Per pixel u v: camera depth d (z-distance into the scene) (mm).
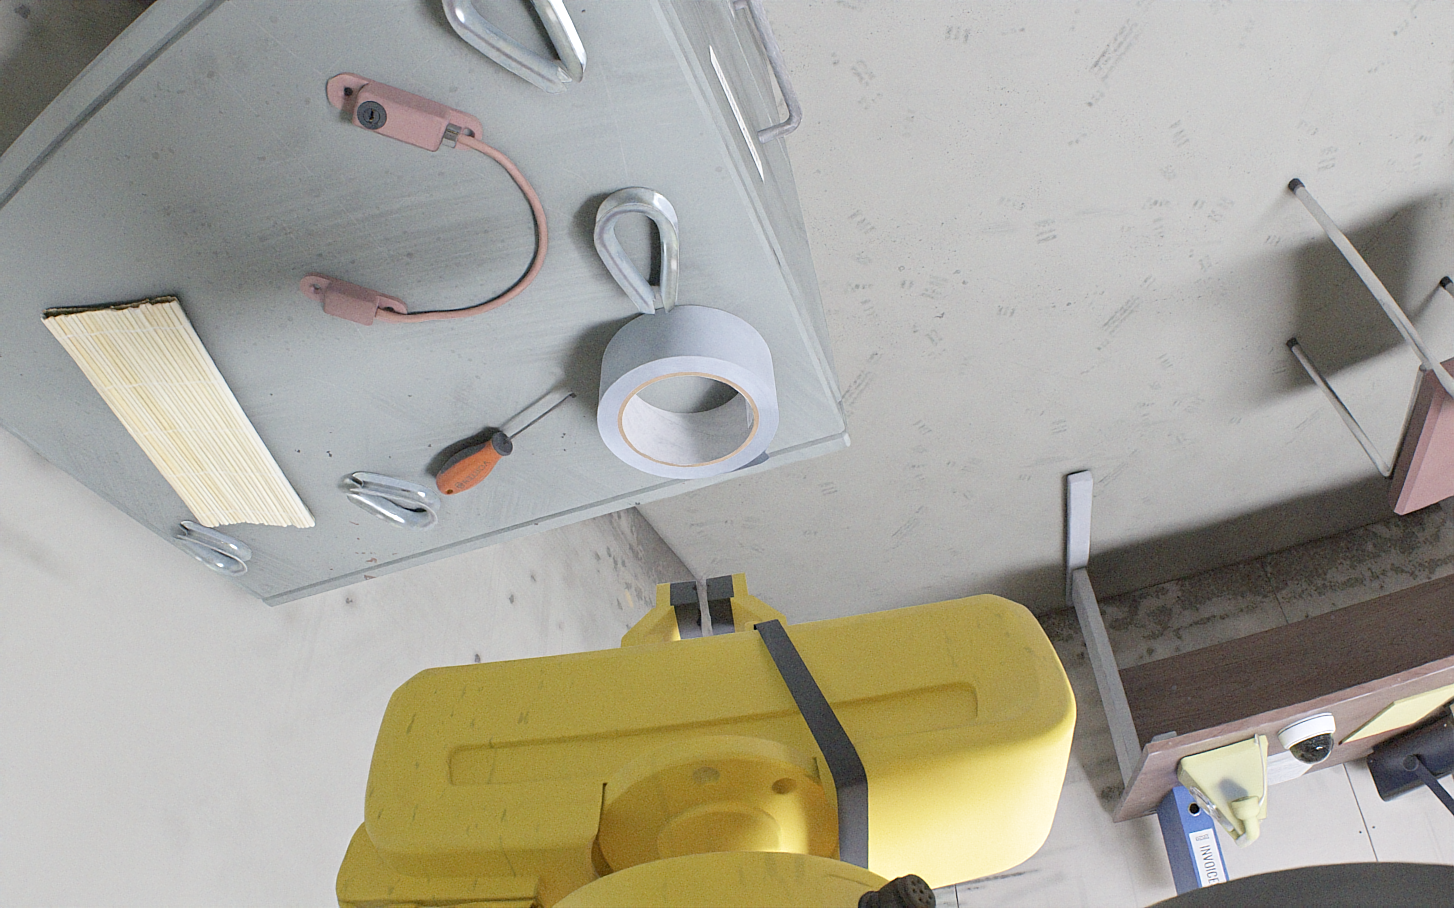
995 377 1495
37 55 558
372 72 312
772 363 481
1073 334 1398
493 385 487
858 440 1647
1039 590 2248
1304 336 1385
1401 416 1600
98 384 445
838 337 1404
